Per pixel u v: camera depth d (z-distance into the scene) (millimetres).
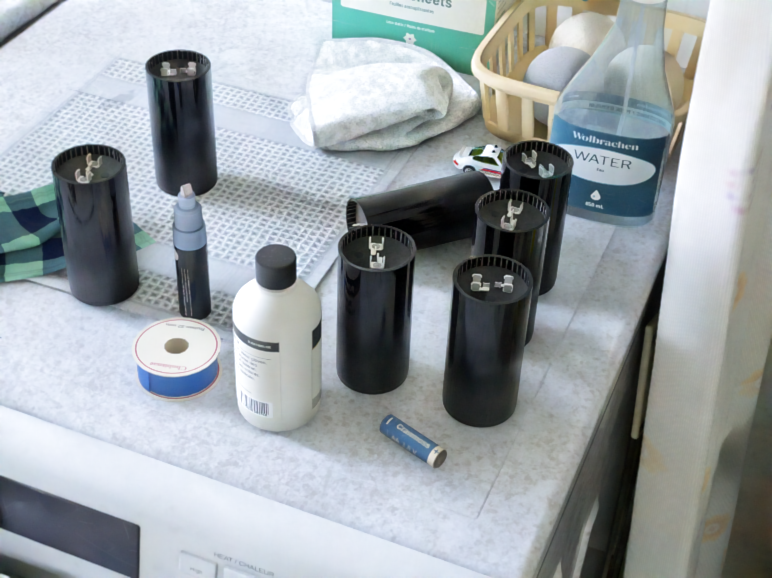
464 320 825
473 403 864
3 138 1139
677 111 1081
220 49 1279
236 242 1028
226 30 1310
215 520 817
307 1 1369
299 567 804
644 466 1064
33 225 1017
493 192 904
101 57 1257
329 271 1008
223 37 1298
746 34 803
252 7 1351
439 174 1120
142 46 1277
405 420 883
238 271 999
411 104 1126
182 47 1279
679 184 898
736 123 836
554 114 1035
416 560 789
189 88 1008
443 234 1012
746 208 865
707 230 893
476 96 1186
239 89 1215
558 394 910
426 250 1034
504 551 798
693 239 907
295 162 1121
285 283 807
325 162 1123
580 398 908
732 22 806
